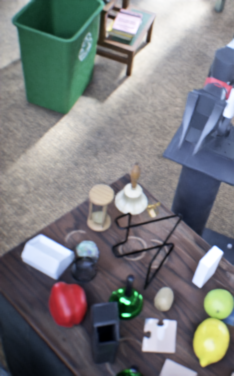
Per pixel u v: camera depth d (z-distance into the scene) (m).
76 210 1.259
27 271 1.124
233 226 2.366
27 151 2.362
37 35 2.222
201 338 1.058
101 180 2.356
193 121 1.091
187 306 1.162
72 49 2.275
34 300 1.085
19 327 1.145
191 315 1.150
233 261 2.225
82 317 1.048
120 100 2.740
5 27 2.906
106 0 2.645
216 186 1.647
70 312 1.026
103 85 2.785
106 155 2.462
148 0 3.454
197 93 1.042
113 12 3.262
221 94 1.090
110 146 2.506
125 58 2.819
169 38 3.224
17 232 2.078
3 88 2.588
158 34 3.223
